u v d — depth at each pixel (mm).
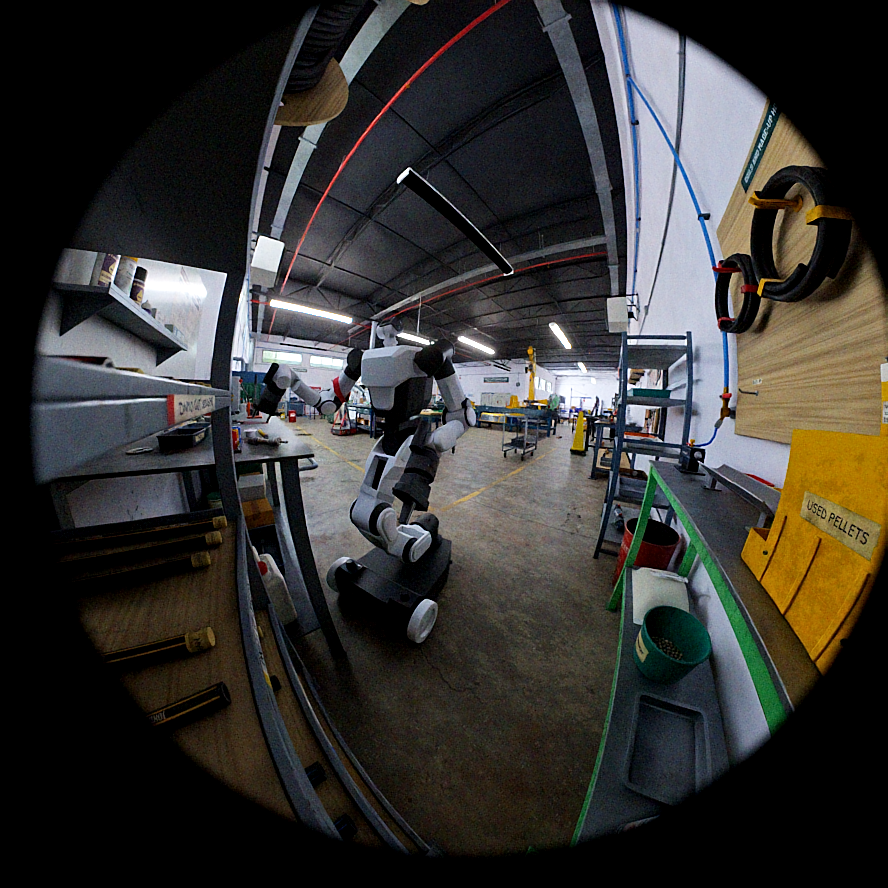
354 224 2976
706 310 720
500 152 1689
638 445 1162
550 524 1779
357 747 235
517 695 455
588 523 1750
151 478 440
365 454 3836
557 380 20889
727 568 148
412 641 681
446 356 787
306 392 839
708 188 385
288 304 4351
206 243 176
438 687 486
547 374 18617
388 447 915
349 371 930
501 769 213
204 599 130
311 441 4425
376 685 457
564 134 1301
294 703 158
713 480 396
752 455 402
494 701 437
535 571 1185
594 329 7581
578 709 367
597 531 1601
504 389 15456
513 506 2160
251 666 90
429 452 588
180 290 579
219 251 206
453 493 2443
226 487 303
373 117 1140
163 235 115
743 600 98
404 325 8941
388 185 2221
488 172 2028
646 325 2553
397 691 450
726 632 263
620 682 298
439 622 802
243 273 282
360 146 1479
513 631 756
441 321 8425
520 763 225
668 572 593
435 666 574
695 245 673
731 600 121
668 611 401
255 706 61
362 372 835
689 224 662
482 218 2989
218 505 852
